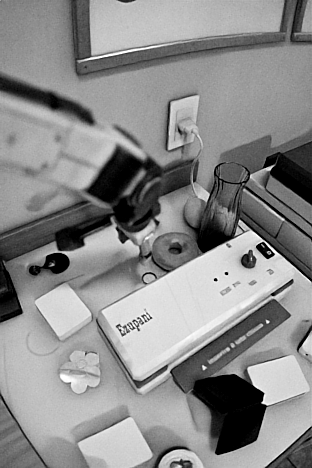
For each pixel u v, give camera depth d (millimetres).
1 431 472
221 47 681
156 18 560
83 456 472
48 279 689
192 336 527
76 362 550
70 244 373
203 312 553
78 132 227
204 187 999
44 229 717
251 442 487
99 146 241
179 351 518
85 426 505
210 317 548
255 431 487
